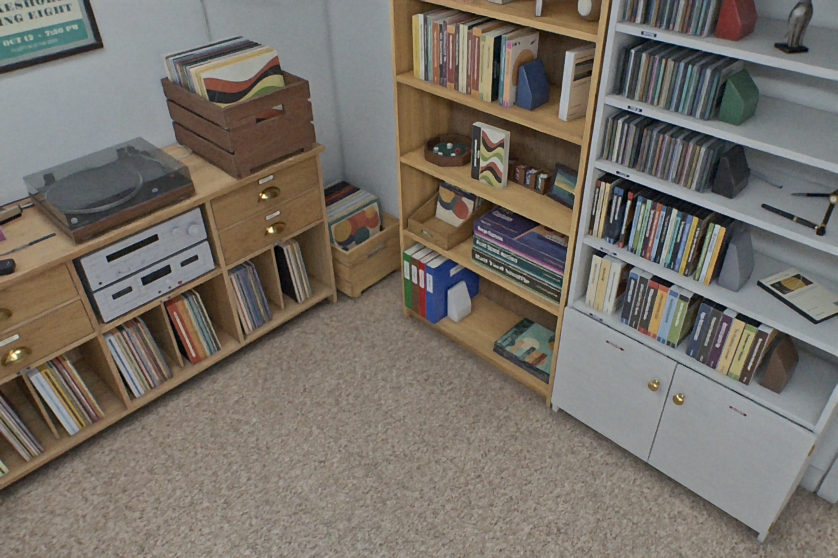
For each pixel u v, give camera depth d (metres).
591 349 2.200
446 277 2.738
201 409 2.568
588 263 2.148
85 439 2.444
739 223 1.789
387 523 2.158
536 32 2.005
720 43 1.505
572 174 2.127
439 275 2.694
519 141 2.412
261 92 2.433
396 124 2.419
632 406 2.184
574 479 2.277
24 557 2.091
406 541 2.106
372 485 2.275
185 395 2.629
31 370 2.191
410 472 2.314
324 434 2.457
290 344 2.853
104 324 2.261
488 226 2.381
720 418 1.946
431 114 2.523
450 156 2.396
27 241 2.083
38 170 2.305
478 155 2.273
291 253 2.779
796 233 1.562
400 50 2.269
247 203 2.465
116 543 2.123
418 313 2.872
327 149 3.227
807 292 1.773
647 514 2.163
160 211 2.211
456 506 2.203
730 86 1.563
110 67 2.335
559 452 2.368
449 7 2.202
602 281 2.083
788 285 1.799
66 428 2.346
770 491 1.936
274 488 2.275
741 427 1.907
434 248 2.596
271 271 2.808
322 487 2.273
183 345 2.577
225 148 2.314
